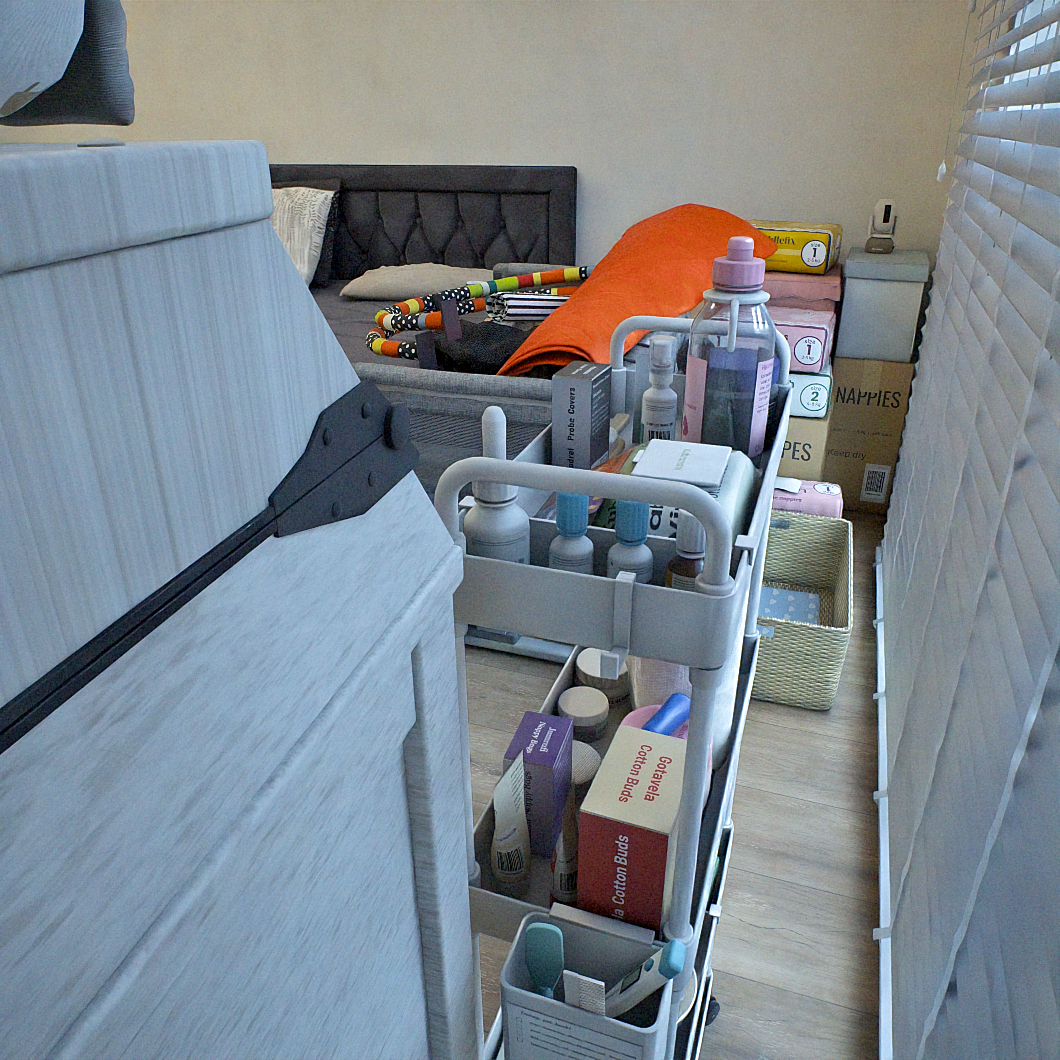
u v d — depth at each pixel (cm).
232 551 23.3
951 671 105.0
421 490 36.4
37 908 17.9
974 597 96.8
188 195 19.4
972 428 112.6
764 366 60.6
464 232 289.6
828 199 252.6
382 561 33.4
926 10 225.3
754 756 158.1
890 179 244.8
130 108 36.9
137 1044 22.3
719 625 42.5
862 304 232.4
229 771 24.5
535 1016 50.8
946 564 121.0
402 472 33.8
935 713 111.4
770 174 255.2
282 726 27.2
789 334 206.9
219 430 22.3
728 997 114.4
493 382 153.1
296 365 25.6
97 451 18.2
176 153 18.9
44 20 28.5
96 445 18.1
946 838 92.3
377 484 31.6
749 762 156.6
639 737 58.0
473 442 162.7
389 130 289.6
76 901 19.0
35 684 17.1
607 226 278.1
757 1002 113.7
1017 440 85.3
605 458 66.1
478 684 179.0
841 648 162.3
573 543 47.6
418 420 164.4
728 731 72.5
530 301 182.7
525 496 61.5
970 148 163.5
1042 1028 54.7
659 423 69.4
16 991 17.5
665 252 192.5
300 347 25.7
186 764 22.5
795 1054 107.1
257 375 23.7
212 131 312.5
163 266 19.5
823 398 211.9
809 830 141.4
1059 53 93.2
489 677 181.2
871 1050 107.4
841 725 165.8
